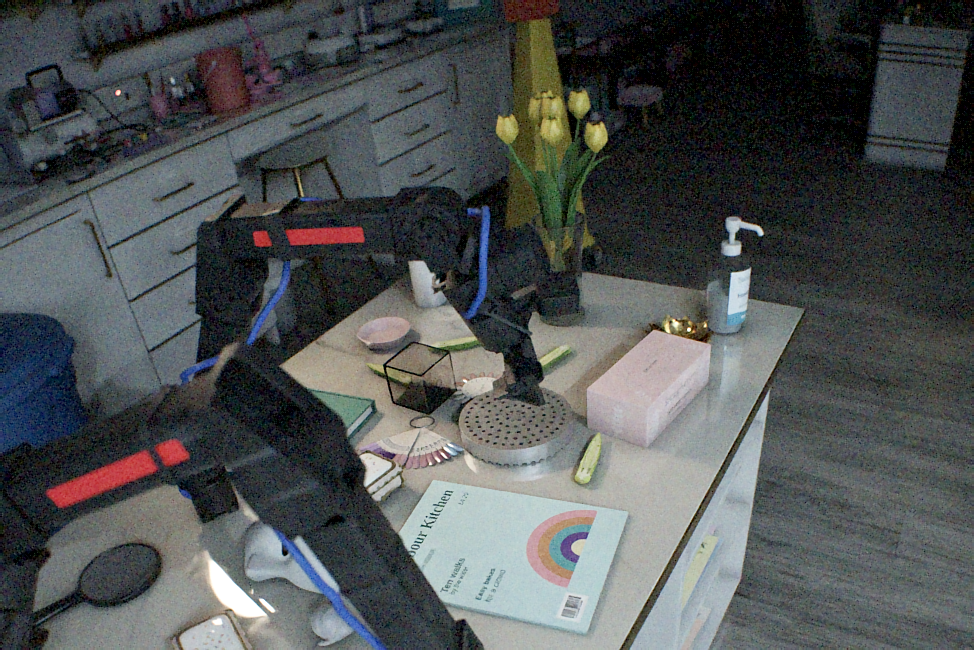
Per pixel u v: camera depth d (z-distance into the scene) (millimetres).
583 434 1162
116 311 2468
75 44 2529
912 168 4196
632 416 1102
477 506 1050
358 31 3624
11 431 1648
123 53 2697
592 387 1130
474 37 3668
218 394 489
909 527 2023
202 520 1085
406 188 805
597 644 858
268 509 531
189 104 2854
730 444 1109
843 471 2226
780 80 6052
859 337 2796
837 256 3347
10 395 1608
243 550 1036
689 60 6898
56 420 1773
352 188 3532
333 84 2969
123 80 2703
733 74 6319
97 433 538
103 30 2600
